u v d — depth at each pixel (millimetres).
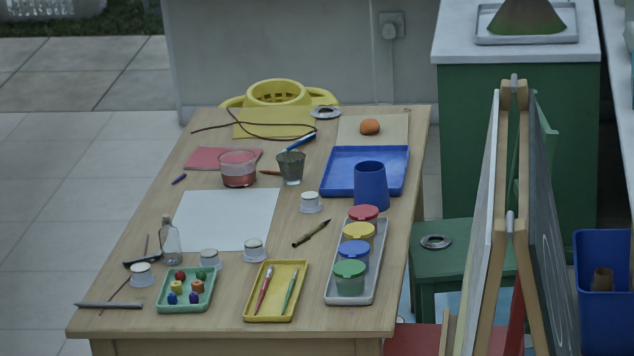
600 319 3176
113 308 2404
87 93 5034
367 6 4456
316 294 2423
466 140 3519
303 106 3261
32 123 4785
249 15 4494
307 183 2860
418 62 4548
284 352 2388
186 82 4631
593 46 3407
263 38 4533
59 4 5800
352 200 2776
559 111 3463
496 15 3532
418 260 3069
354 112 3220
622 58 3379
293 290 2434
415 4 4443
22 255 3857
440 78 3434
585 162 3533
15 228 4018
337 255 2534
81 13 5830
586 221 3623
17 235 3975
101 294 2453
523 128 1974
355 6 4458
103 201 4168
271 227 2676
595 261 3463
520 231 1591
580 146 3510
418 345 2736
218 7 4485
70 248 3886
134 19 5853
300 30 4512
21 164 4454
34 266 3792
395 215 2704
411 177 2868
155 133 4657
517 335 2468
